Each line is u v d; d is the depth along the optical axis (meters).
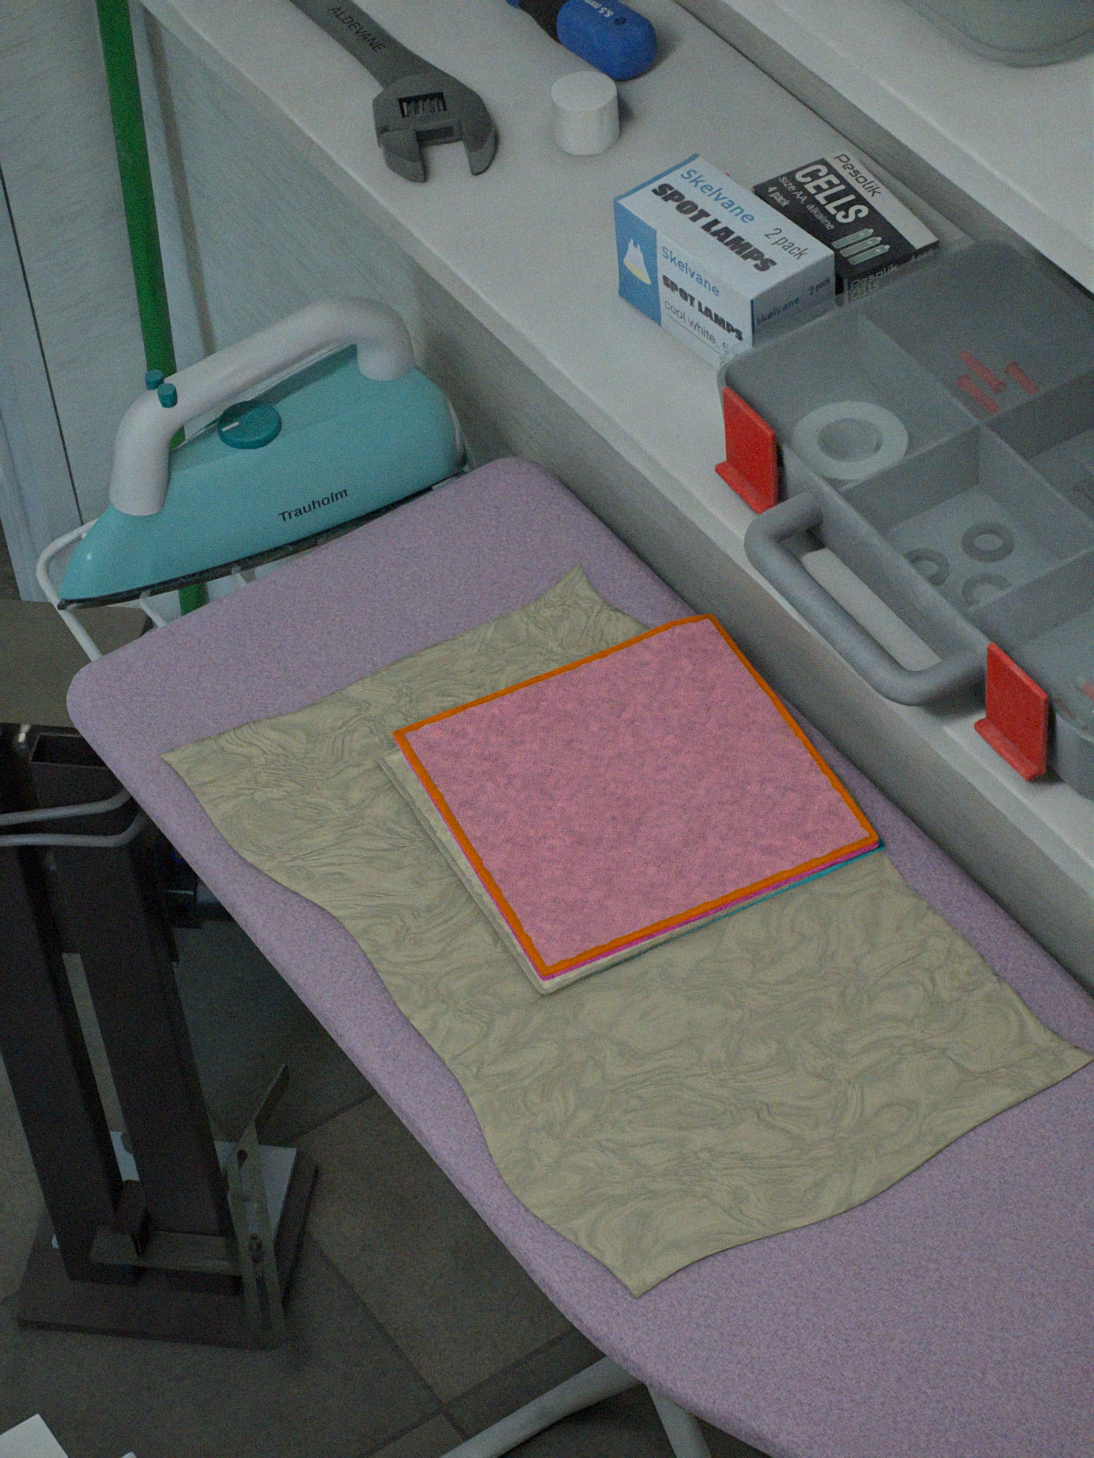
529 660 2.295
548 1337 2.993
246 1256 2.943
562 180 1.905
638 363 1.803
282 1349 3.004
